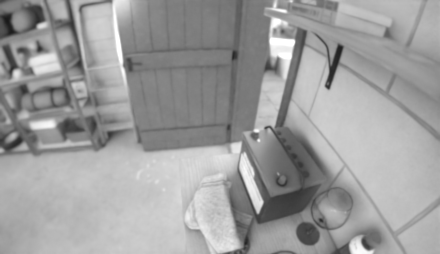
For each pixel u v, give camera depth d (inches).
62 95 63.11
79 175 67.68
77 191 61.92
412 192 10.91
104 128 77.59
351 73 16.70
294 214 23.64
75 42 60.45
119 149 80.50
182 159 30.71
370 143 15.28
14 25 40.75
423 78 5.00
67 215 53.96
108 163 73.87
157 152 80.39
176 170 73.51
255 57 62.84
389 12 11.01
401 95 11.63
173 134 75.90
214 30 53.91
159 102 66.59
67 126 78.92
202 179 27.87
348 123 18.02
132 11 45.81
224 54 58.77
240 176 28.02
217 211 21.67
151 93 63.70
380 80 13.45
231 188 26.83
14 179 61.25
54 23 45.87
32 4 47.44
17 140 70.25
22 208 52.24
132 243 50.34
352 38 8.17
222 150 82.96
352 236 17.24
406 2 9.36
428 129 9.63
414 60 5.77
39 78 52.86
